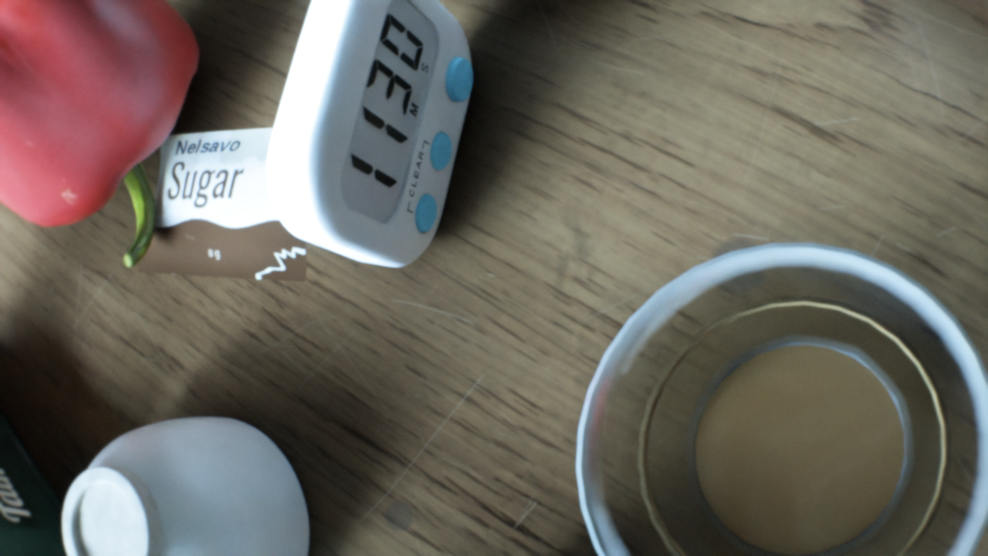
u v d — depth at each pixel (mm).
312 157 167
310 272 232
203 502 191
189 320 245
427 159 206
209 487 194
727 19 204
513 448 203
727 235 195
